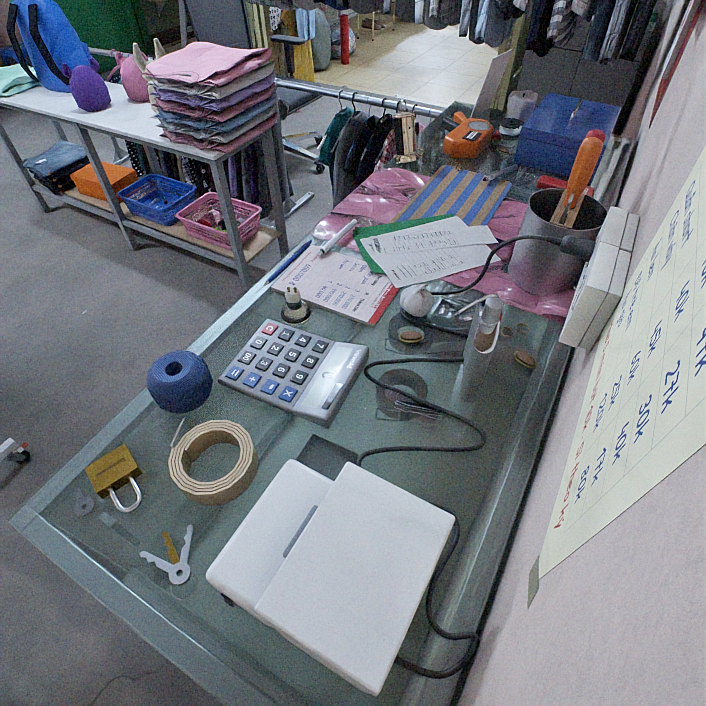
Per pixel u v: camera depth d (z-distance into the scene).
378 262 0.764
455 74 4.197
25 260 2.332
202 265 2.279
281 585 0.329
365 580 0.332
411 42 4.932
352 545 0.349
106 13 4.174
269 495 0.438
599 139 0.575
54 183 2.363
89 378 1.801
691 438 0.163
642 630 0.139
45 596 1.264
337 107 3.652
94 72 1.766
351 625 0.312
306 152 2.878
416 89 3.924
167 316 2.035
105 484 0.490
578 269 0.674
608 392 0.328
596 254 0.475
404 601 0.322
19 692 1.106
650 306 0.307
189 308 2.069
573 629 0.198
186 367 0.546
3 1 3.549
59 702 1.095
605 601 0.177
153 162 2.268
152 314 2.045
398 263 0.763
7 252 2.383
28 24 1.808
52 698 1.100
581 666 0.172
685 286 0.245
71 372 1.822
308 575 0.334
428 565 0.338
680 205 0.336
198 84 1.484
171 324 2.001
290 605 0.320
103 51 2.423
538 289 0.705
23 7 1.765
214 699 1.107
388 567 0.338
